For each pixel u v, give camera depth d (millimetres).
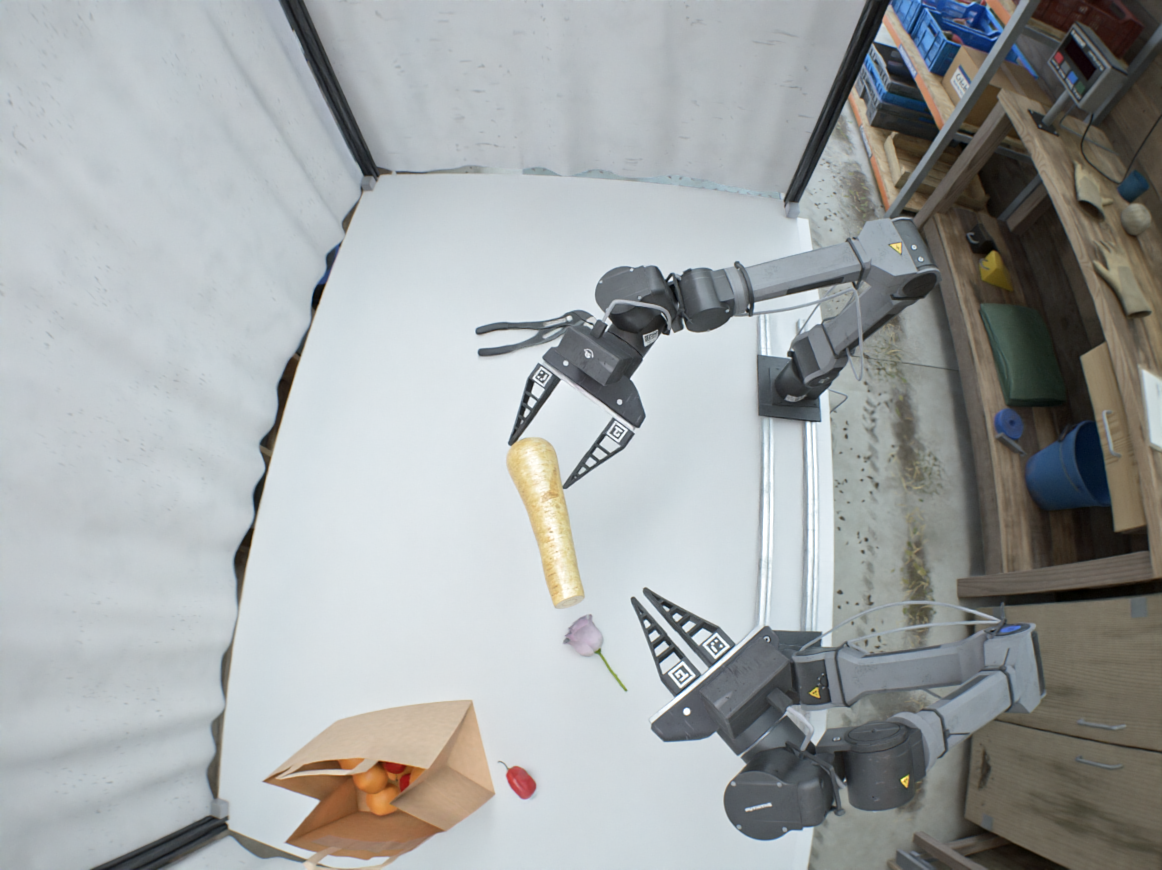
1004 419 1413
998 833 998
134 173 506
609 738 755
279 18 705
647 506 880
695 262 1045
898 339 1820
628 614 821
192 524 723
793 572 835
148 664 604
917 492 1621
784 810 291
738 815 310
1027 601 1467
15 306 381
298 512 885
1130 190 1005
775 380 918
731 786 319
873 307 632
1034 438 1424
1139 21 816
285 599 832
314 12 739
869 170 2131
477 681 788
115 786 490
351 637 812
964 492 1613
